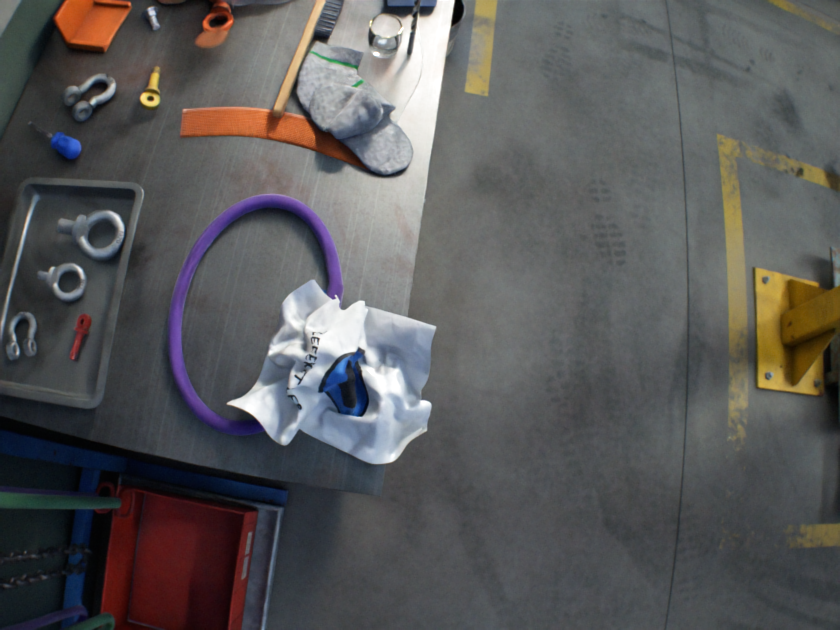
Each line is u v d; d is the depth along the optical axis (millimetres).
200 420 712
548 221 1824
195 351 745
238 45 884
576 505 1588
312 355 680
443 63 914
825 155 2080
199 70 864
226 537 1414
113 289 752
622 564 1552
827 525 1641
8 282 730
